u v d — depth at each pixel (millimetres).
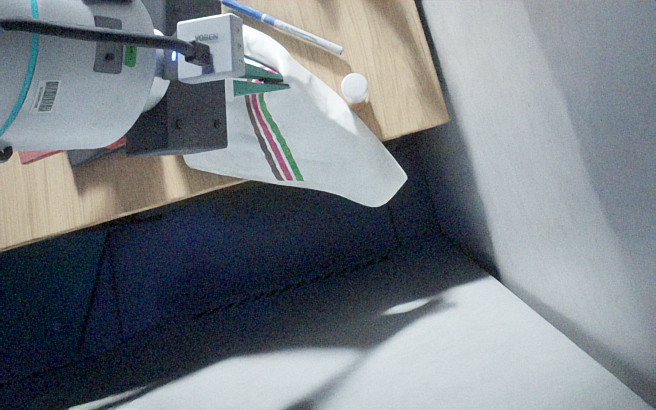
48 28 280
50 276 1268
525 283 545
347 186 592
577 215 345
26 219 622
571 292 400
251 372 559
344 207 1330
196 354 722
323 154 563
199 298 1273
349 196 605
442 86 733
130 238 1305
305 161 575
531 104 378
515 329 455
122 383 680
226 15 356
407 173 1353
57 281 1266
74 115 312
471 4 469
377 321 616
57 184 632
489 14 422
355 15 690
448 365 418
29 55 285
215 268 1290
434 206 1333
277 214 1324
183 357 727
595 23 254
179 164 640
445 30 612
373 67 673
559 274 419
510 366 382
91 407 608
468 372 393
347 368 482
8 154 301
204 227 1314
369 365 473
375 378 437
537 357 384
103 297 1271
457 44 568
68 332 1239
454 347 455
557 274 424
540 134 376
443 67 687
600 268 329
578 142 312
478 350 431
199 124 401
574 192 340
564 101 317
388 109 660
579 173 323
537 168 403
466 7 489
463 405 343
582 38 271
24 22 276
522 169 445
